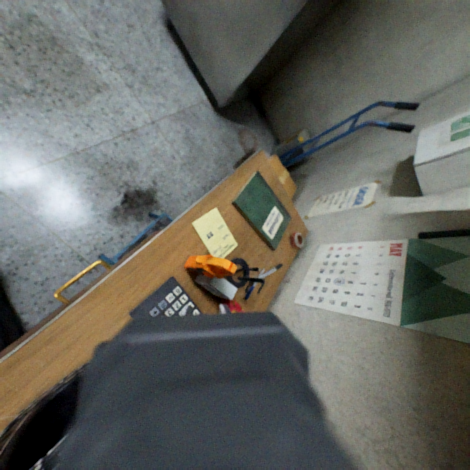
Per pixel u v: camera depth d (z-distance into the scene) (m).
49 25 1.069
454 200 0.611
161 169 1.319
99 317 0.394
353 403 0.379
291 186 1.310
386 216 0.713
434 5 1.242
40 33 1.042
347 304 0.531
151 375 0.074
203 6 1.221
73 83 1.085
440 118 1.078
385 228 0.670
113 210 1.112
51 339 0.352
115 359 0.094
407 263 0.529
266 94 1.989
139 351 0.088
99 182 1.089
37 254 0.910
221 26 1.225
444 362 0.360
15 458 0.245
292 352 0.107
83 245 1.010
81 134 1.071
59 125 1.021
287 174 1.297
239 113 1.873
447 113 1.078
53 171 0.980
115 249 1.094
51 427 0.299
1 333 0.709
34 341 0.341
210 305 0.551
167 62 1.457
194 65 1.609
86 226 1.028
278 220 0.757
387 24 1.349
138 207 1.197
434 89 1.403
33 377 0.337
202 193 1.497
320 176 1.427
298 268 0.764
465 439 0.302
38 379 0.340
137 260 0.449
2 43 0.958
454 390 0.334
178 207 1.360
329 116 1.804
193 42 1.378
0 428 0.318
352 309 0.513
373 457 0.327
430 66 1.358
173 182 1.360
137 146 1.241
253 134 1.963
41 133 0.976
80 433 0.057
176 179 1.377
